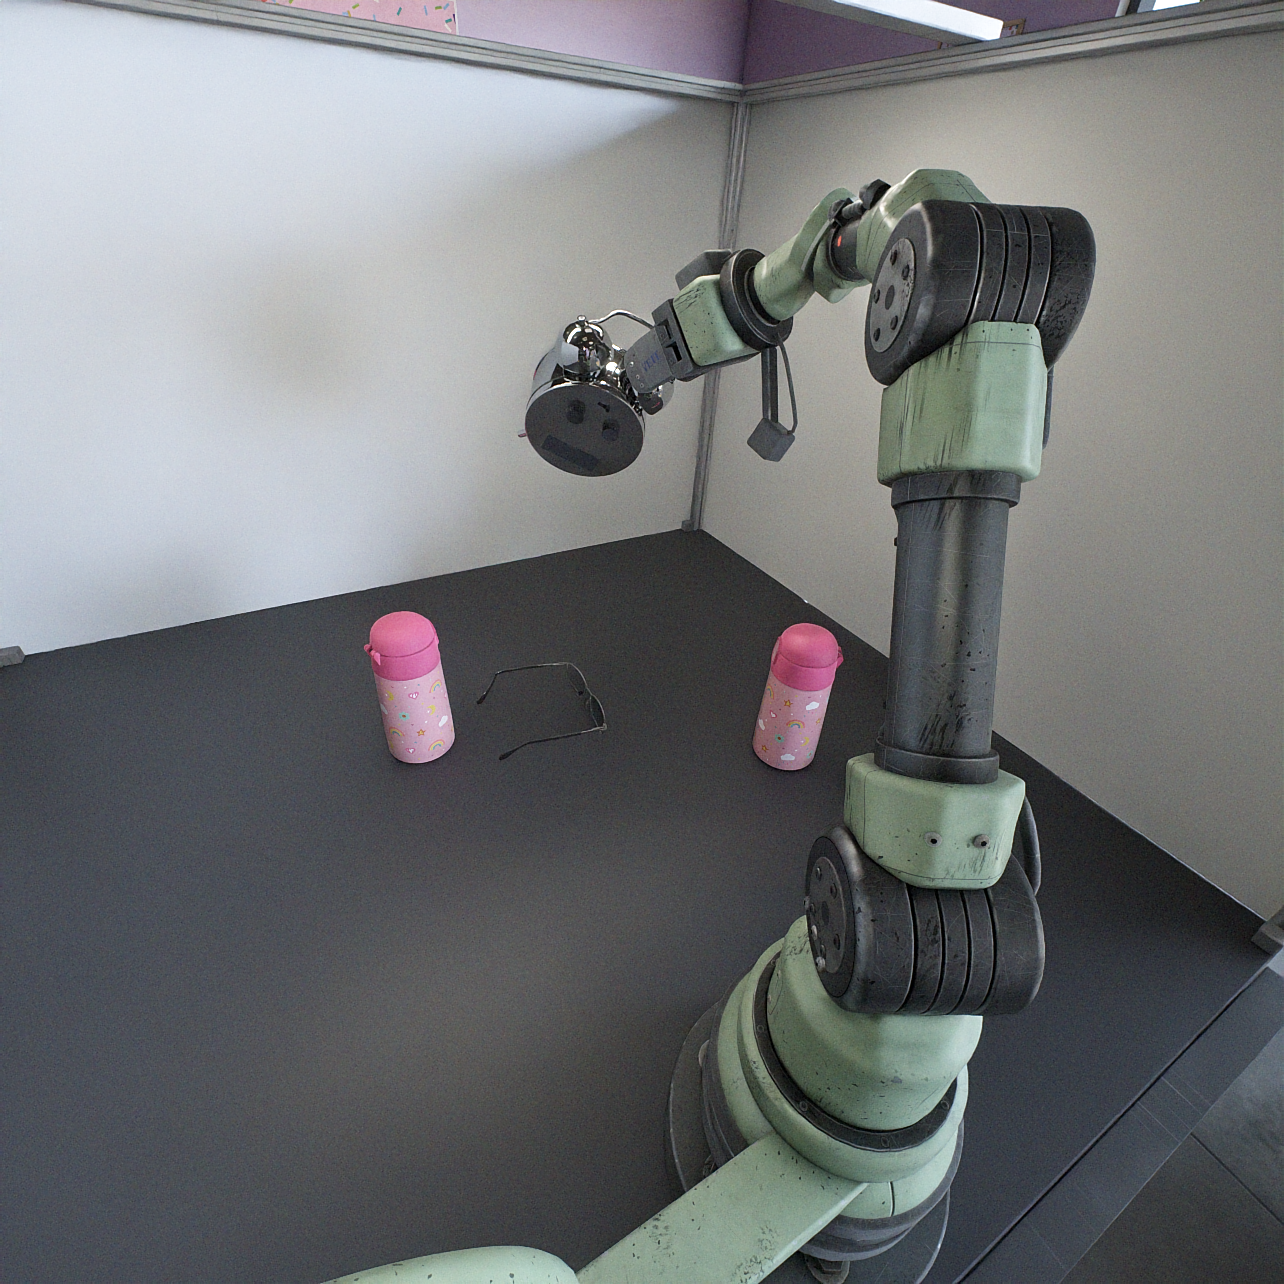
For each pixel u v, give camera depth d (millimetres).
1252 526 541
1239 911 607
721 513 1209
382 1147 424
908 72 683
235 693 795
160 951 524
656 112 868
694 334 461
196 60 641
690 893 594
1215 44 492
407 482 963
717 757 744
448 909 568
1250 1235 981
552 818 658
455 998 505
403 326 853
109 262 685
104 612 855
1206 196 517
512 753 718
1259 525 537
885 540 885
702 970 534
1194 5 483
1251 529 542
